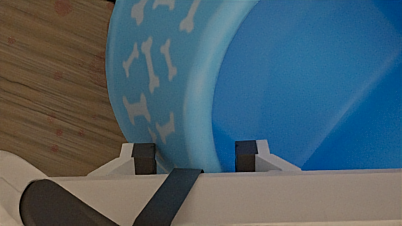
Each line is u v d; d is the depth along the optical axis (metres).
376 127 0.360
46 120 0.465
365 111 0.371
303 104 0.368
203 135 0.267
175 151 0.283
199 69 0.257
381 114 0.363
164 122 0.283
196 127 0.265
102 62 0.461
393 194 0.235
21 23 0.450
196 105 0.261
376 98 0.371
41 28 0.452
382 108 0.365
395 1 0.344
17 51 0.454
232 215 0.225
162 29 0.280
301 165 0.379
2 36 0.451
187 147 0.270
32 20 0.451
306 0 0.345
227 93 0.350
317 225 0.221
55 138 0.468
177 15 0.273
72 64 0.459
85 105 0.465
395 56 0.374
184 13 0.270
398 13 0.355
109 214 0.228
